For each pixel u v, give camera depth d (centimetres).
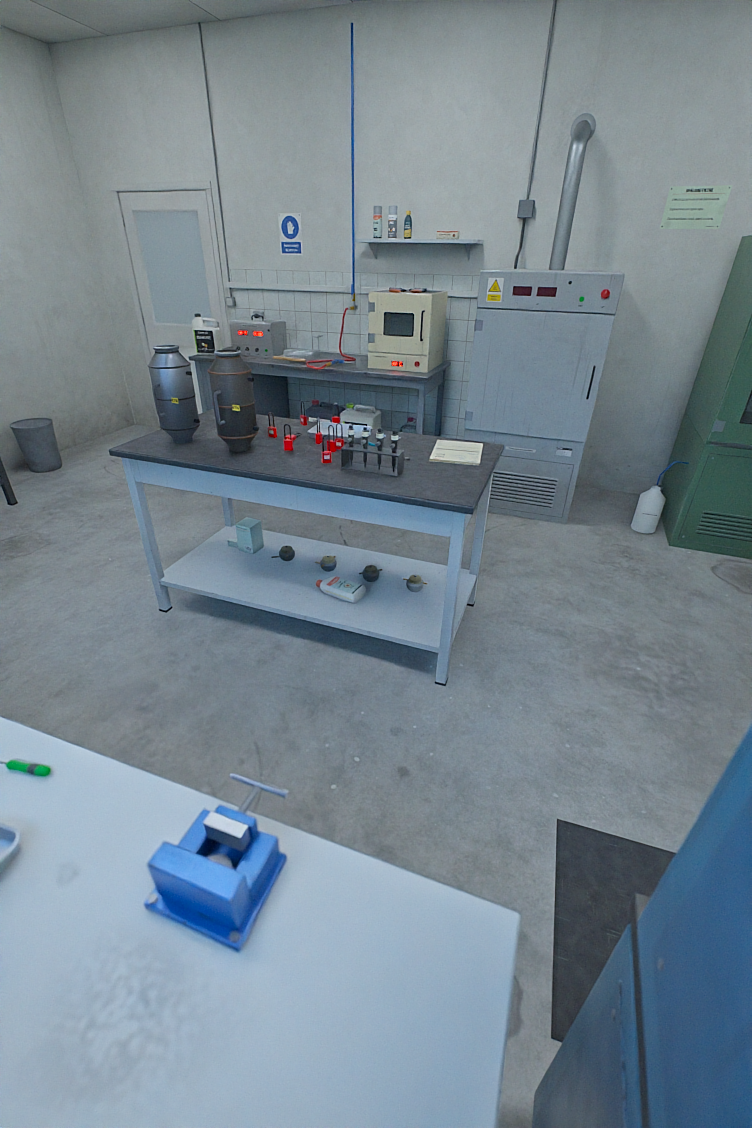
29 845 71.8
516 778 186.0
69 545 328.1
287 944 61.9
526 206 344.8
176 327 485.5
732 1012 40.9
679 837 167.9
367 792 180.3
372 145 362.1
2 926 63.1
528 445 346.6
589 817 173.4
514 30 309.4
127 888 67.1
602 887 153.7
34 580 292.7
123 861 70.1
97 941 61.9
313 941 62.3
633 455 401.5
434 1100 50.7
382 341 369.0
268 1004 57.0
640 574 308.2
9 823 74.5
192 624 260.2
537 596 286.5
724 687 227.4
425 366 367.1
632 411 386.9
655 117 306.6
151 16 353.1
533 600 283.1
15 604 272.6
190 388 219.6
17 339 425.1
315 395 469.6
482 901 66.4
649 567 315.4
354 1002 57.2
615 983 71.6
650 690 225.1
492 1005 57.2
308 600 245.1
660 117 305.9
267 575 263.7
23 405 440.5
